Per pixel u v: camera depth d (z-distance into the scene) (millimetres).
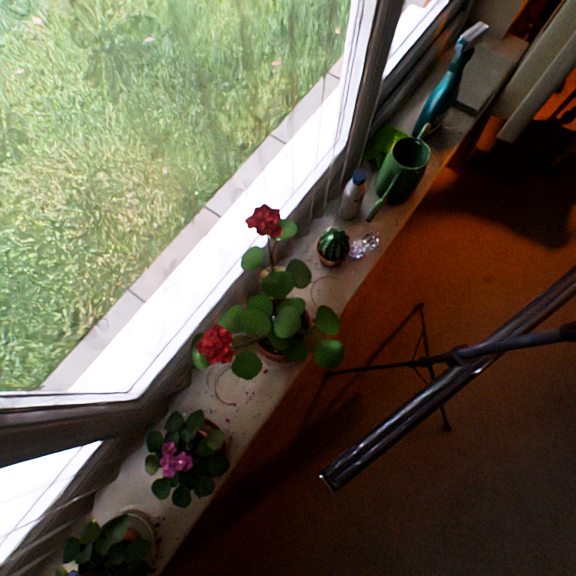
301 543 1289
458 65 715
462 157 1839
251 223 399
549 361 1498
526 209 1737
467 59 697
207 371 714
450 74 738
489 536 1294
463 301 1586
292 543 1289
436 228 1706
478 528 1302
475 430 1412
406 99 942
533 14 1101
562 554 1275
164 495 560
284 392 702
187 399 696
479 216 1726
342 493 1341
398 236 1693
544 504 1326
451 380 902
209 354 382
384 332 1542
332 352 479
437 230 1703
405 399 1451
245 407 691
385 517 1315
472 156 1760
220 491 1345
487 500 1332
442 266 1642
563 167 1815
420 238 1689
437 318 1562
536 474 1359
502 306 1578
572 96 1720
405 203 839
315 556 1276
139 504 637
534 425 1417
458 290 1603
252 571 1262
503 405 1442
